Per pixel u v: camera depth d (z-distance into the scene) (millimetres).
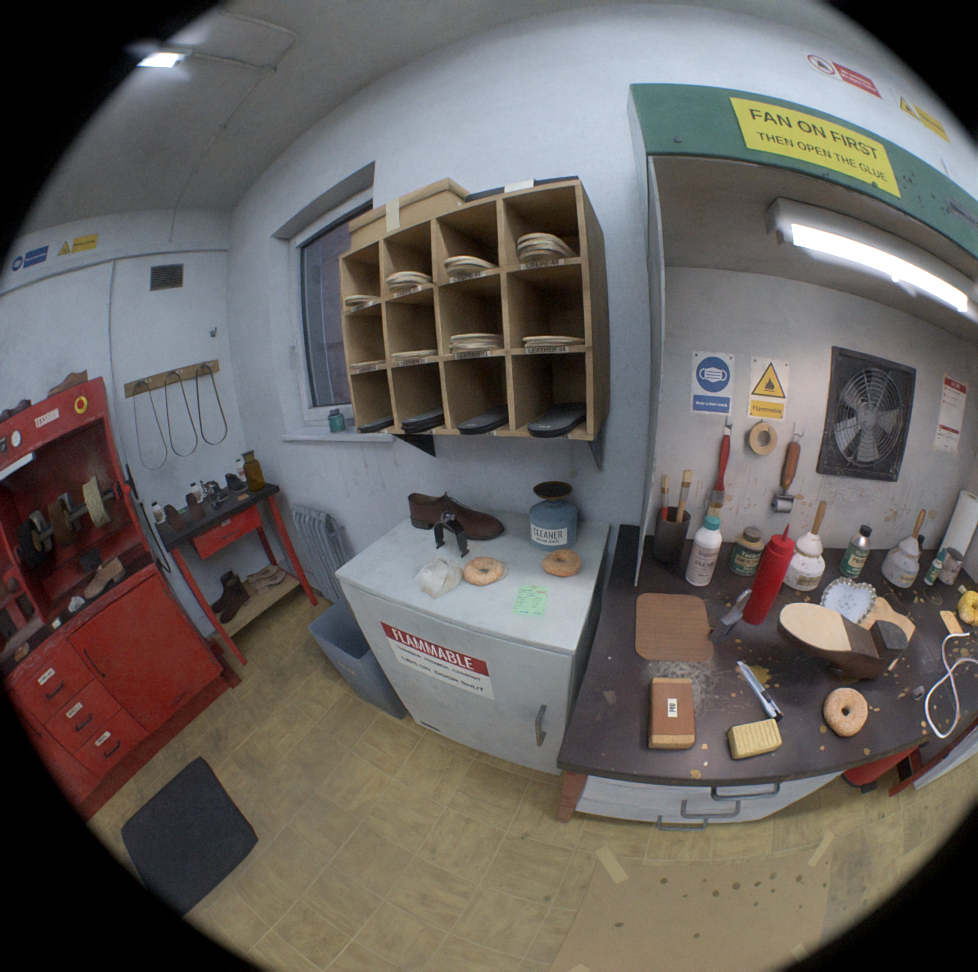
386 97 564
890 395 439
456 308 601
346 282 612
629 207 576
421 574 654
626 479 840
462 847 553
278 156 777
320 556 1383
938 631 214
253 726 829
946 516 373
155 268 707
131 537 763
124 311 615
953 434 315
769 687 330
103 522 515
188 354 1120
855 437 538
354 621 1199
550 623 547
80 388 370
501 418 628
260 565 1746
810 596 477
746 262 431
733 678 369
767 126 115
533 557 748
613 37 289
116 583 508
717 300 541
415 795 736
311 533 1333
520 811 700
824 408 516
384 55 385
